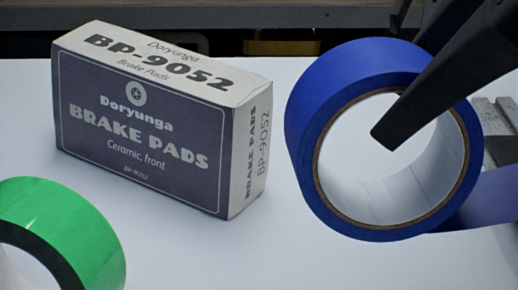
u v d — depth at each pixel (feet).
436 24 1.355
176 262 2.539
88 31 2.831
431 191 1.356
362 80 1.240
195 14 6.215
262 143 2.705
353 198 1.382
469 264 2.604
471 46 1.109
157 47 2.774
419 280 2.537
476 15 1.146
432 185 1.364
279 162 2.958
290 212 2.751
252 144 2.654
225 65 2.709
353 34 8.147
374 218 1.343
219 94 2.571
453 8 1.339
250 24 6.304
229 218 2.697
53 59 2.786
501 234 2.724
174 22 6.223
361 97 1.250
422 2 6.428
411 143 3.095
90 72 2.726
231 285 2.477
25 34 6.612
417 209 1.346
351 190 1.404
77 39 2.786
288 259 2.577
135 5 6.133
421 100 1.211
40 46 6.653
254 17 6.282
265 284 2.488
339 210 1.315
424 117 1.226
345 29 8.114
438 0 6.391
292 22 6.337
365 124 3.174
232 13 6.247
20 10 6.034
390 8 6.382
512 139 2.852
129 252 2.560
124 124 2.737
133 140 2.745
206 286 2.468
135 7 6.133
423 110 1.219
